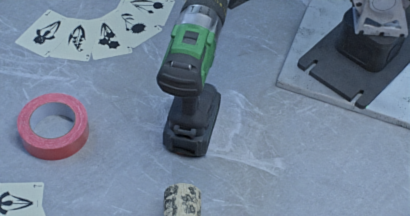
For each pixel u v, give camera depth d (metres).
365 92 1.020
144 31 1.106
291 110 1.024
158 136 0.982
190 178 0.942
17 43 1.077
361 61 1.045
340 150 0.983
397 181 0.956
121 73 1.051
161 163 0.954
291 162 0.966
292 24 1.135
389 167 0.970
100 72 1.050
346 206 0.927
